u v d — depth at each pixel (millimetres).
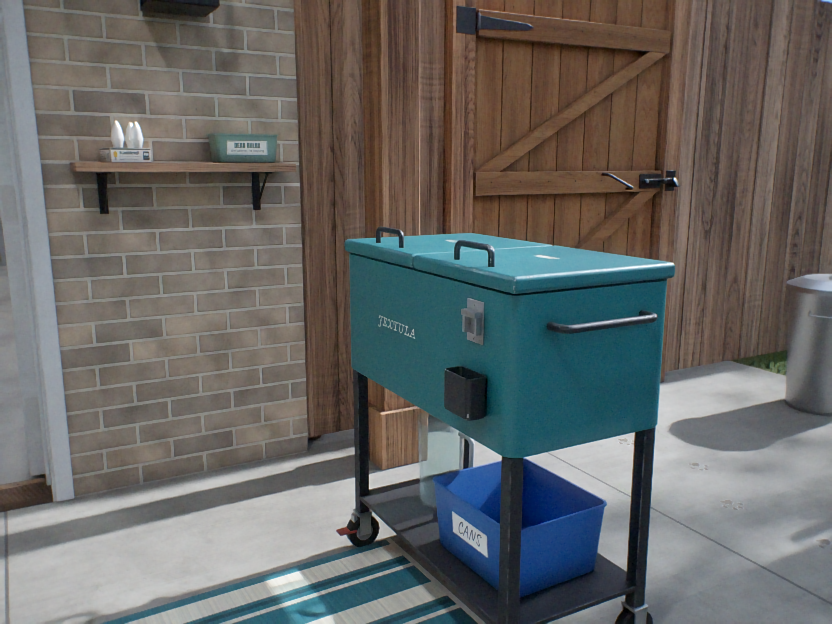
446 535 1688
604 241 3258
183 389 2423
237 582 1850
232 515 2199
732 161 3569
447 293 1451
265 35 2350
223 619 1695
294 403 2622
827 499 2318
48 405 2218
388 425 2499
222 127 2335
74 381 2259
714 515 2206
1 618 1713
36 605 1761
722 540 2061
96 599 1782
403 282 1611
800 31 3634
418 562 1940
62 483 2276
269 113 2398
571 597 1521
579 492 1656
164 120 2250
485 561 1559
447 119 2762
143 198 2260
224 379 2483
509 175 2908
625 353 1411
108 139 2186
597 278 1337
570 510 1684
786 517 2198
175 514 2206
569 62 2997
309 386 2705
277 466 2552
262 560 1951
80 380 2267
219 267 2408
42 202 2115
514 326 1282
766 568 1922
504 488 1360
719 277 3674
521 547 1477
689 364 3681
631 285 1387
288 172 2463
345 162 2620
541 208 3060
